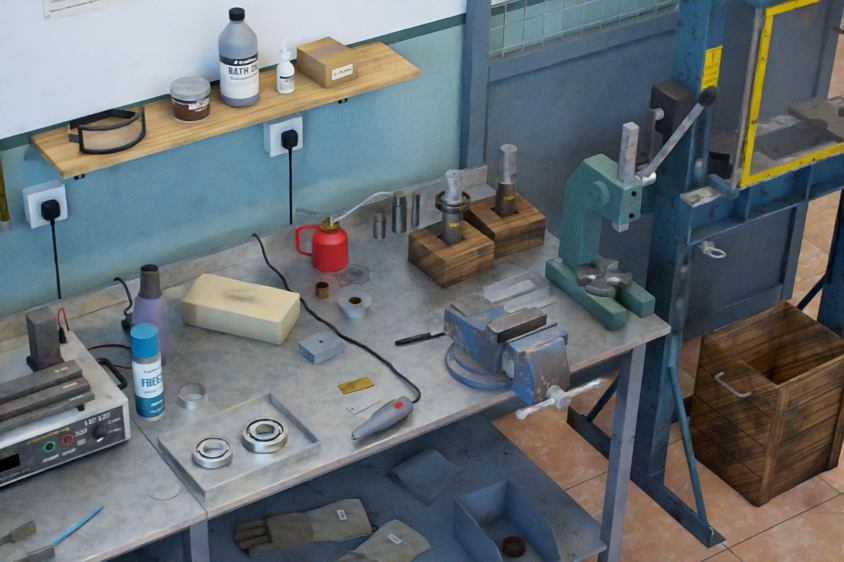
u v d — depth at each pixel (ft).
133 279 12.584
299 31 12.753
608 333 12.438
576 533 13.867
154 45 12.116
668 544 14.735
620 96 14.847
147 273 11.568
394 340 12.315
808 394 14.737
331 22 12.875
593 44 14.274
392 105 13.611
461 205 12.704
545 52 14.016
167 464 11.173
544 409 16.199
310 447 11.221
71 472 11.082
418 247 12.961
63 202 12.191
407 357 12.154
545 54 14.027
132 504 10.847
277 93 12.478
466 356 11.994
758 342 15.479
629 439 13.160
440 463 14.441
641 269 16.171
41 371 11.042
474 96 13.821
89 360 11.448
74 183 12.316
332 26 12.899
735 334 15.202
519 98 14.190
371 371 12.014
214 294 12.368
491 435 14.849
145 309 11.678
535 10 13.955
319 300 12.698
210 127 12.055
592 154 15.014
